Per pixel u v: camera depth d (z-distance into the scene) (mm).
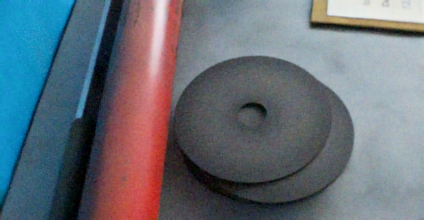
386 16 506
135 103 410
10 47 450
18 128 466
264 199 397
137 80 424
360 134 436
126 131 395
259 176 406
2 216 425
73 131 442
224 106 449
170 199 419
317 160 412
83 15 560
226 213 407
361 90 463
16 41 460
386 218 390
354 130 439
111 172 375
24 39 474
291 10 531
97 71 488
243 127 435
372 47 491
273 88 455
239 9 540
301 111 438
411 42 490
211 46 513
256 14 533
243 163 415
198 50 511
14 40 457
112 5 536
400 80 465
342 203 401
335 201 403
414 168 412
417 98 451
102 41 506
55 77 511
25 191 437
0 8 432
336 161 409
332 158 411
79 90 497
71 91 498
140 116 405
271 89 455
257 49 504
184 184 426
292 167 408
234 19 532
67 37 542
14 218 423
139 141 393
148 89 422
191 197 418
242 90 458
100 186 370
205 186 423
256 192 401
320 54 493
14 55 457
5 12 440
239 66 474
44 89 503
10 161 453
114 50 458
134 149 388
